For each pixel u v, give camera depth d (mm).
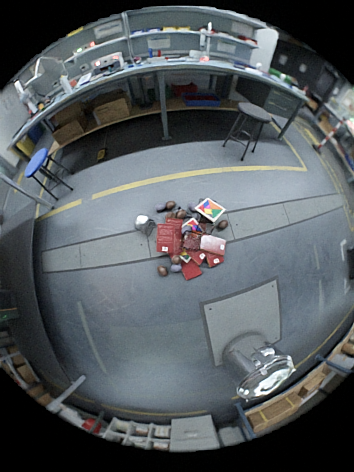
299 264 855
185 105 1094
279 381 252
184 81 1791
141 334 754
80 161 1158
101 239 931
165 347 727
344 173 1214
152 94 1183
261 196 1011
